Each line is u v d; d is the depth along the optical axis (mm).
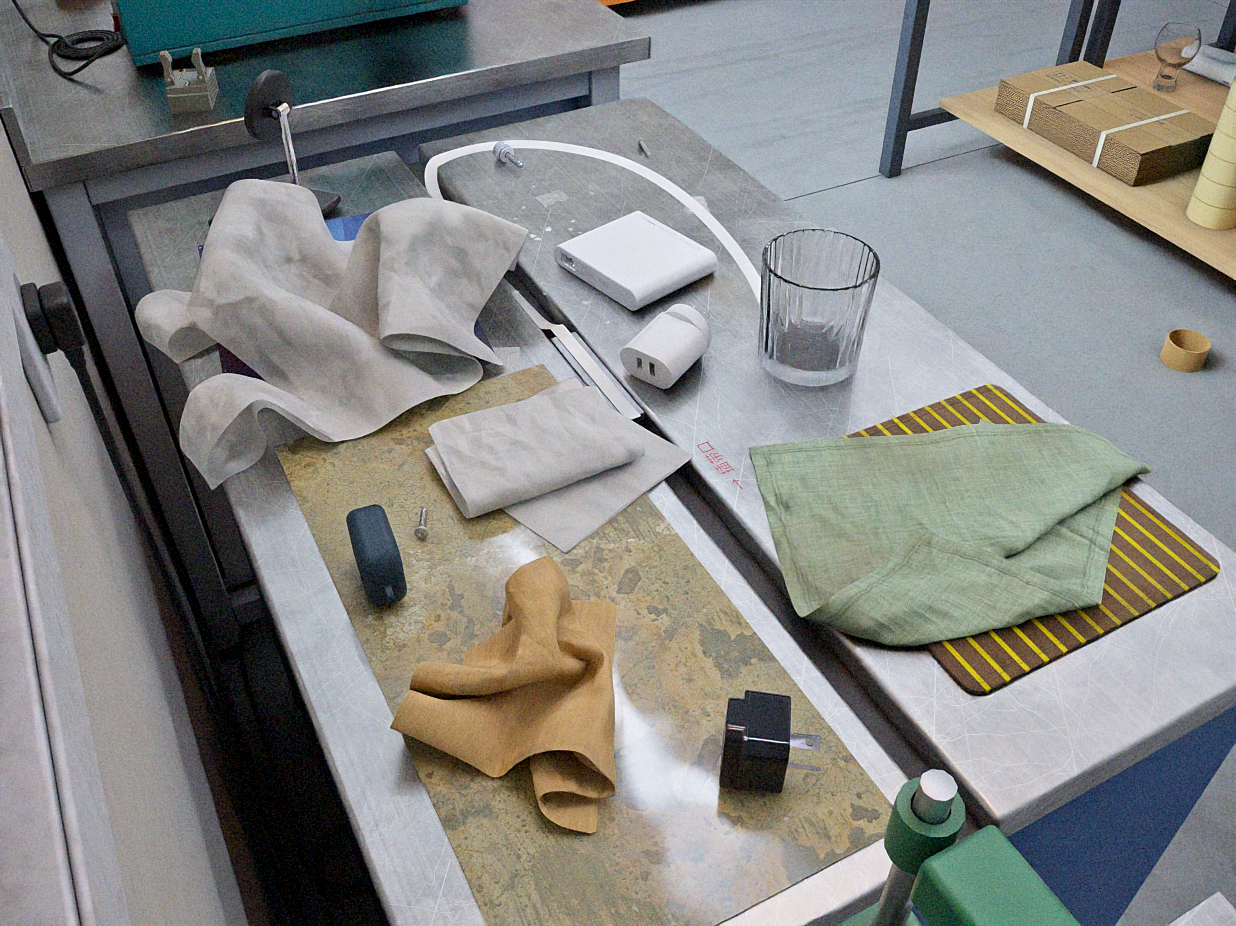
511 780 595
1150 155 2324
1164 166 2367
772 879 552
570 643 622
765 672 649
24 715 238
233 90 1181
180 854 523
